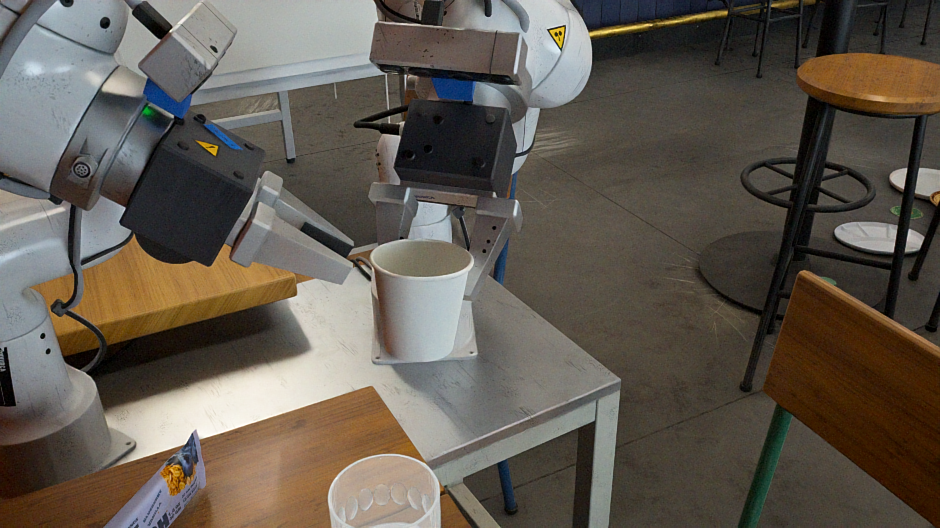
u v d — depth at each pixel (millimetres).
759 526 1681
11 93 401
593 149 3458
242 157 467
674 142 3511
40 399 814
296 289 1085
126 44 1746
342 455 778
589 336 2275
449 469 906
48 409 824
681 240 2749
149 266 1097
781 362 895
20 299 776
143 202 435
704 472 1816
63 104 408
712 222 2859
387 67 505
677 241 2743
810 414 866
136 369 1027
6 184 433
